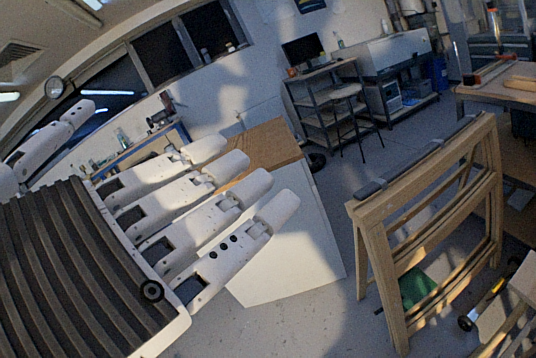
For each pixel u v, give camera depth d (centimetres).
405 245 61.4
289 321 110.3
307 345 94.3
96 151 232.4
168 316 6.0
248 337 110.2
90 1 117.0
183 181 11.5
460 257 91.0
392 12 235.8
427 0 212.0
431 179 53.1
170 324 6.3
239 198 12.1
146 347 5.4
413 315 71.5
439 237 57.9
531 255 17.6
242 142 134.7
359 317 95.5
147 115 237.2
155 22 215.2
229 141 151.0
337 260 112.5
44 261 5.1
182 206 10.8
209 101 251.1
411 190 52.3
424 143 188.9
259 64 250.0
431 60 220.9
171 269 8.9
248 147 121.0
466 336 60.2
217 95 251.0
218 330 120.8
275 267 112.6
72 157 224.7
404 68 215.4
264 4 224.1
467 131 56.8
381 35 256.3
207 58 235.3
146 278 6.7
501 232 67.5
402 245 61.2
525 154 63.3
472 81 66.0
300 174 89.9
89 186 8.3
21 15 75.0
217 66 239.2
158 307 6.1
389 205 51.7
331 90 249.0
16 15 71.1
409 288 94.4
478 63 171.5
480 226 96.5
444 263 94.1
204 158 13.8
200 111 252.4
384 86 226.7
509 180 64.3
